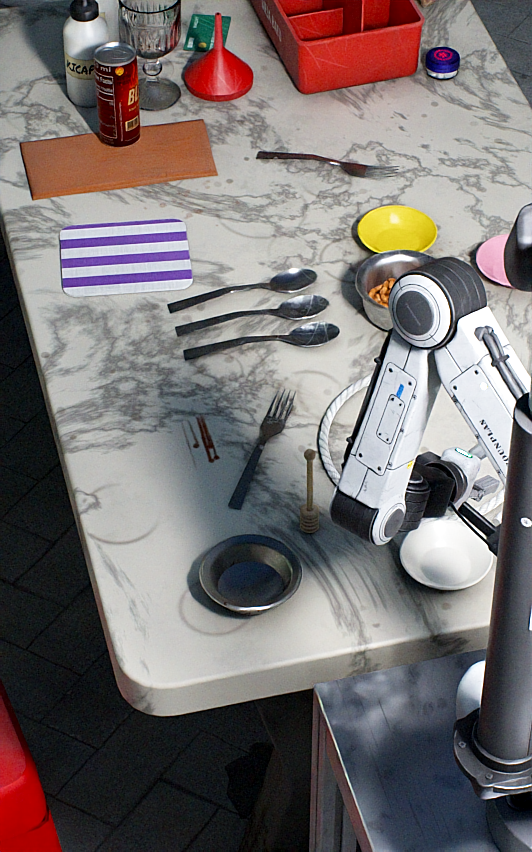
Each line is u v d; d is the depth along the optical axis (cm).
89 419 233.5
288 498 225.0
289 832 260.7
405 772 200.7
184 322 244.9
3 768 237.2
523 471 154.0
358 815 198.1
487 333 176.5
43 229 256.9
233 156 267.3
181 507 224.1
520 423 151.8
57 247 254.5
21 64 281.5
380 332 243.7
